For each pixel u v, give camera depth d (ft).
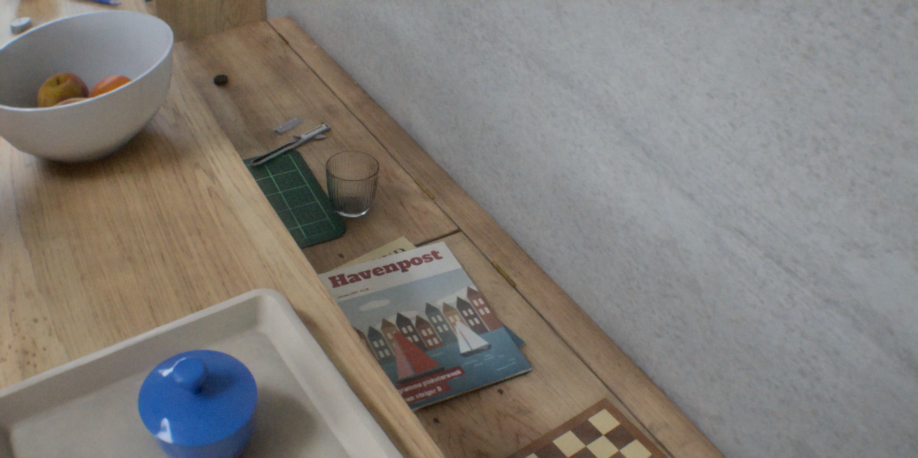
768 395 2.843
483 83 3.983
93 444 1.875
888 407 2.325
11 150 2.884
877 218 2.197
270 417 2.007
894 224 2.144
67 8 3.965
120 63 3.145
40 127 2.482
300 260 2.496
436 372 3.408
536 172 3.815
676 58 2.772
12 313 2.210
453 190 4.472
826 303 2.476
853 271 2.337
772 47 2.369
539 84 3.570
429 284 3.829
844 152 2.244
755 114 2.527
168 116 3.113
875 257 2.242
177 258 2.464
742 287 2.823
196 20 6.358
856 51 2.087
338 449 1.947
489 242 4.145
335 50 5.553
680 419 3.303
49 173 2.776
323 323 2.294
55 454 1.833
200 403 1.764
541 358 3.547
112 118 2.596
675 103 2.853
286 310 2.189
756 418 2.935
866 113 2.125
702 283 3.015
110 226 2.562
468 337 3.578
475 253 4.072
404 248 4.044
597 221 3.507
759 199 2.627
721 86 2.624
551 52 3.416
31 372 2.043
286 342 2.171
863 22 2.030
